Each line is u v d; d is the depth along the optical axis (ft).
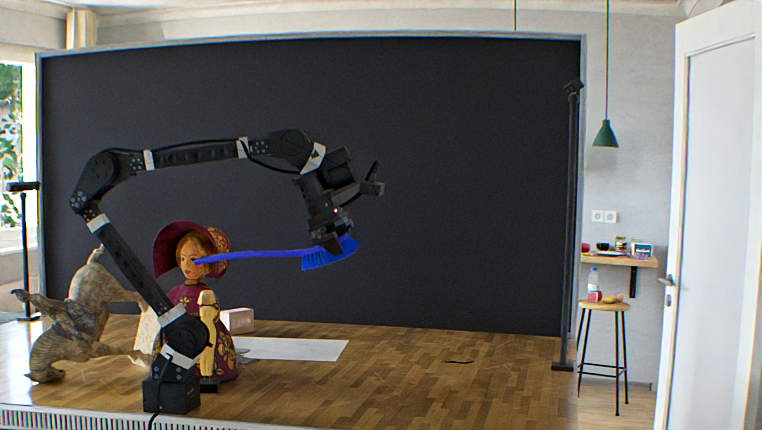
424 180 9.174
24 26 18.194
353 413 6.350
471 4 18.700
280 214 9.636
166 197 9.892
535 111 8.710
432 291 9.465
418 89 8.933
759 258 8.570
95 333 7.282
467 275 9.331
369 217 9.416
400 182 9.240
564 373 7.652
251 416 6.253
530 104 8.703
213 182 9.718
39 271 10.444
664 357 11.659
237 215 9.753
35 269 19.992
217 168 9.665
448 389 7.045
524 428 6.036
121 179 5.974
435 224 9.270
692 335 10.737
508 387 7.135
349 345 8.666
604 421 17.486
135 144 9.812
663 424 11.711
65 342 7.156
